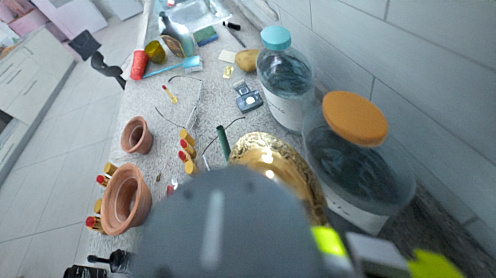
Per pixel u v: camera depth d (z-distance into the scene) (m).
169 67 0.617
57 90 2.412
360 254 0.096
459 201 0.176
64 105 2.120
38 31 2.424
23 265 1.024
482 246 0.173
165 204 0.063
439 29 0.132
